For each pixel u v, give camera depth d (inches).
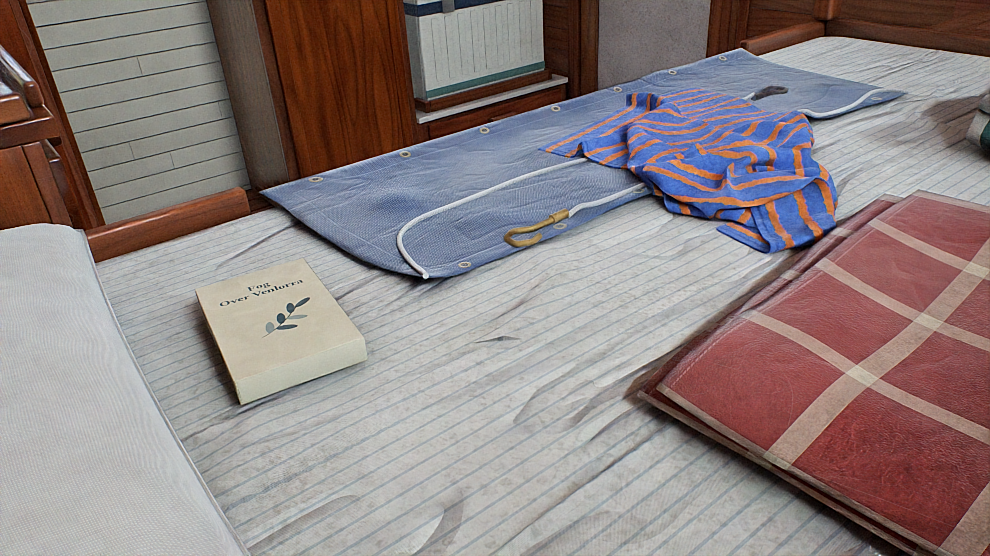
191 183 109.62
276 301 27.48
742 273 29.79
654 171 35.73
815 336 22.29
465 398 23.73
